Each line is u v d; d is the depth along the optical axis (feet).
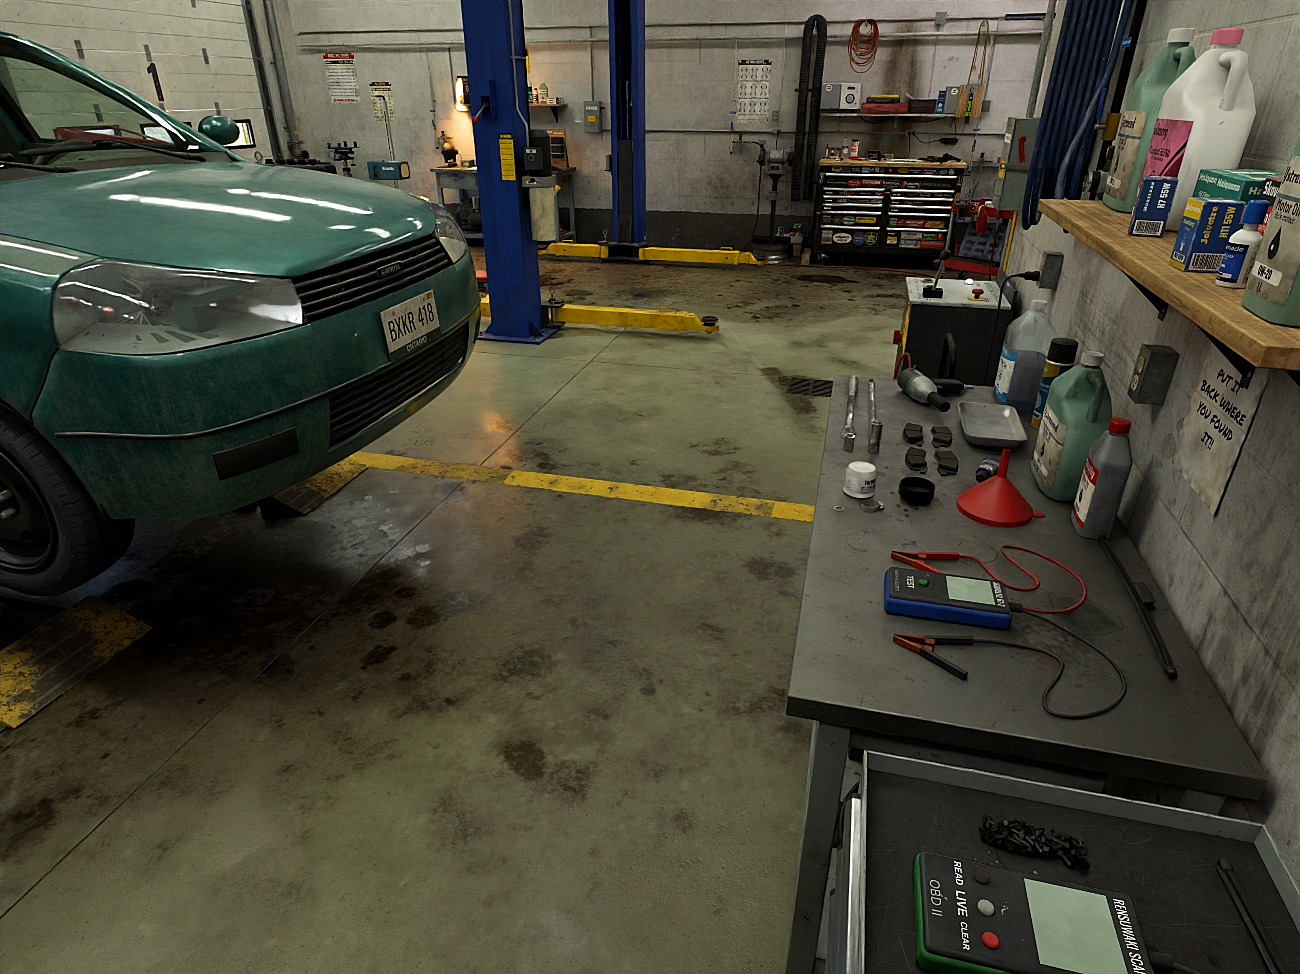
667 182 29.659
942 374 9.169
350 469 12.474
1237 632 3.756
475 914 5.811
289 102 30.480
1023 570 4.675
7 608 9.054
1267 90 4.077
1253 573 3.677
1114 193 4.840
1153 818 3.087
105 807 6.683
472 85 16.884
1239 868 2.922
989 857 2.964
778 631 8.861
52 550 6.703
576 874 6.108
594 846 6.334
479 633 8.831
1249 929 2.695
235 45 27.840
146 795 6.797
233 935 5.667
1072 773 3.912
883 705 3.654
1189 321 4.686
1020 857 2.964
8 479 6.448
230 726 7.537
